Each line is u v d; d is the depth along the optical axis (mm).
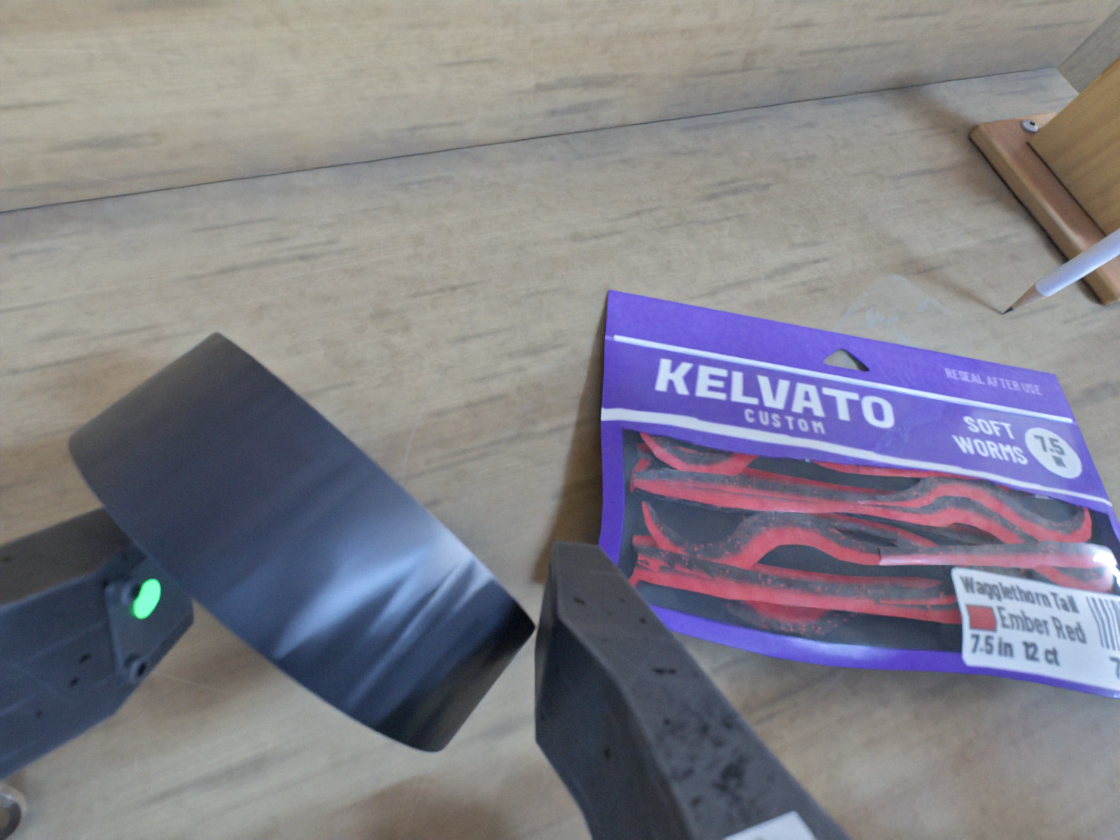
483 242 189
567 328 180
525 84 188
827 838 53
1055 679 141
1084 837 142
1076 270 182
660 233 202
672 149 220
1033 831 140
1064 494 169
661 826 57
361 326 170
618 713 67
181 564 62
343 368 163
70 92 144
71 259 165
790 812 55
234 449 68
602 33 180
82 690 74
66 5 128
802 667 148
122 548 76
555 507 156
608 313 182
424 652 73
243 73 154
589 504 158
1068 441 184
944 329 203
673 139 223
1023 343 206
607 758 70
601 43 184
